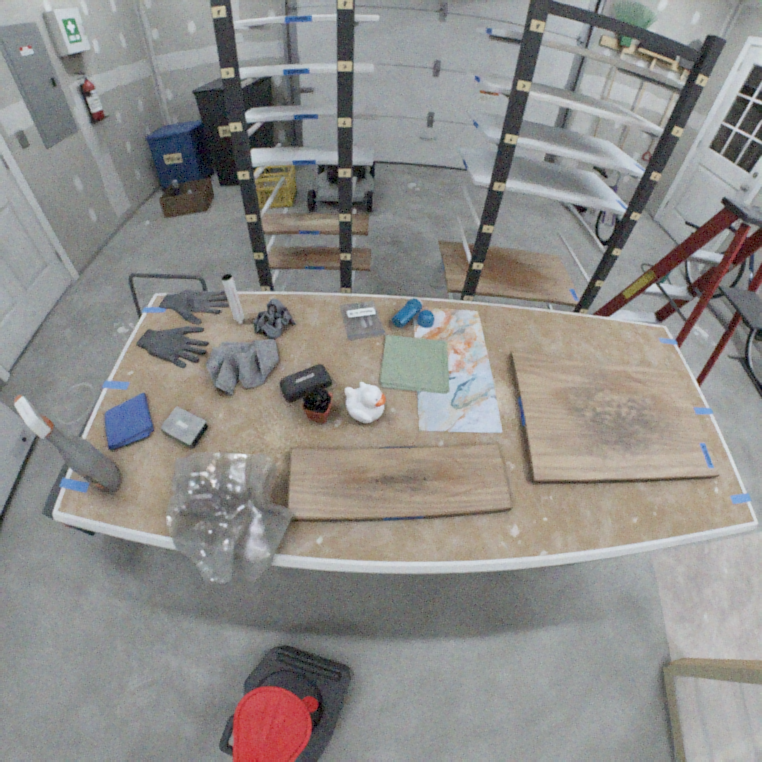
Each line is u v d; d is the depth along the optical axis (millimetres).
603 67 2425
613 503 690
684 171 2776
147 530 624
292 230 1304
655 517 665
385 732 905
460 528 667
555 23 2162
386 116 3085
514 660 1050
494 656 1064
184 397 820
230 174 3030
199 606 1130
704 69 547
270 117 943
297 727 659
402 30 2379
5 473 1229
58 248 2017
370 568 623
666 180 3067
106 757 745
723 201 938
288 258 1436
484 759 838
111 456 712
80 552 1181
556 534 655
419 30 2370
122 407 779
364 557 630
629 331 1030
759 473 1474
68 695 844
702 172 2540
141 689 911
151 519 639
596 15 524
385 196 2986
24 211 1656
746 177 2060
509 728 899
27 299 1810
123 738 796
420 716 939
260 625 1113
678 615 1085
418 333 966
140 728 828
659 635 1048
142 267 2332
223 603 1148
